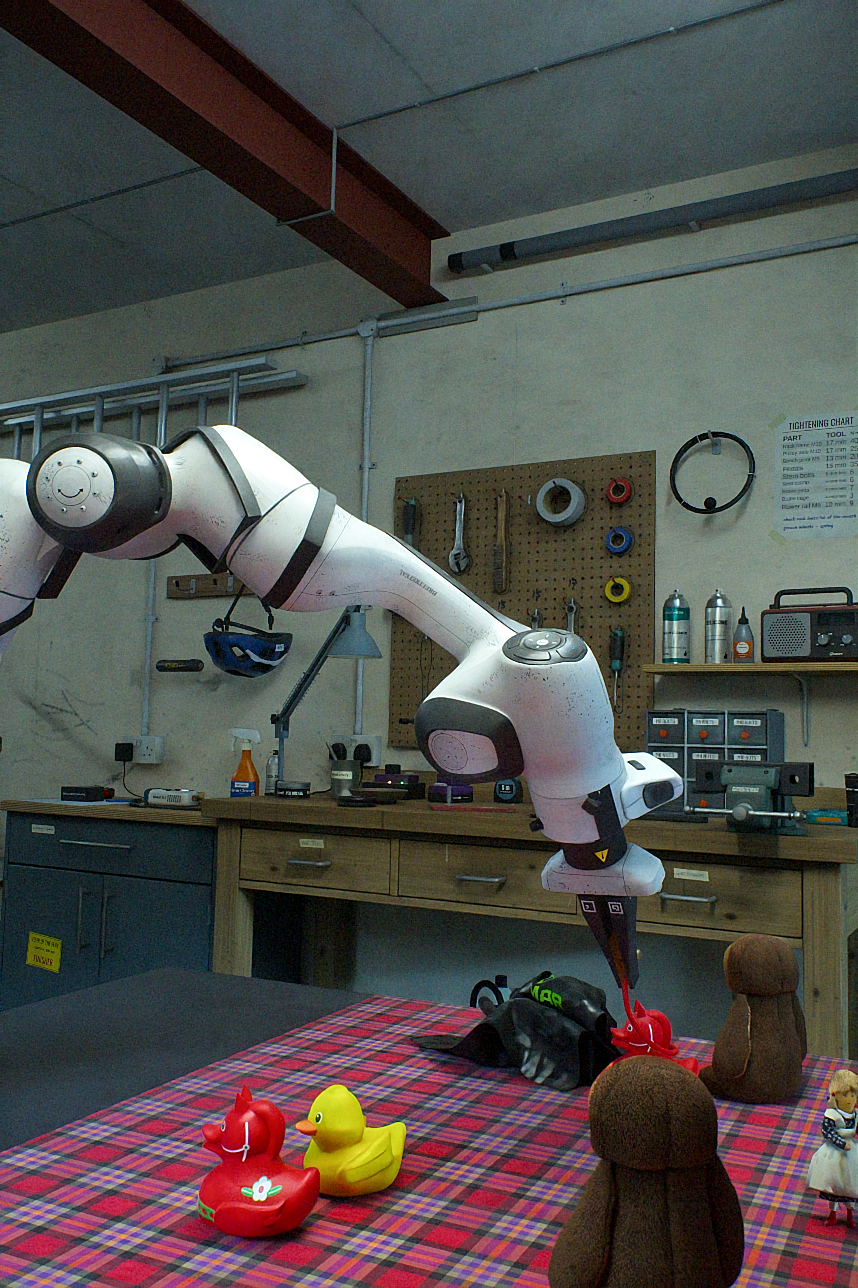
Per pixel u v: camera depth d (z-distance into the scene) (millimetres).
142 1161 914
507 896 2310
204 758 3431
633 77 2400
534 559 2921
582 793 943
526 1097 1100
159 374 3633
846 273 2624
